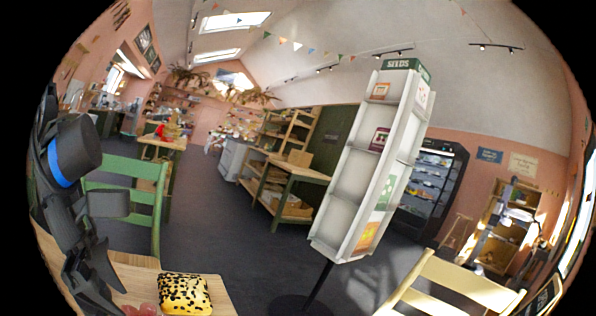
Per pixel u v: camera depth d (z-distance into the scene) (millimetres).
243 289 1137
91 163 105
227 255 1483
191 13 2493
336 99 6030
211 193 2859
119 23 935
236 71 8428
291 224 2626
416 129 873
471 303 1306
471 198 3183
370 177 822
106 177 1844
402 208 3764
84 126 93
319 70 5100
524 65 1381
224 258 1426
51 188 61
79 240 90
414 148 890
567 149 1424
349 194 879
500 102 2363
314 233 966
